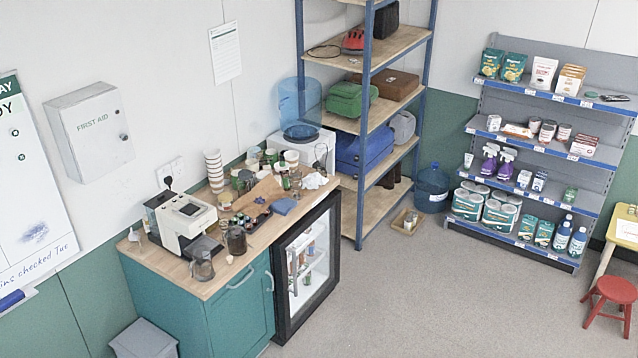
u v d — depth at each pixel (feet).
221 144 9.421
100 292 8.109
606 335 10.124
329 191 9.351
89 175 6.779
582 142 10.355
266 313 9.076
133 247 7.959
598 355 9.736
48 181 6.701
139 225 8.350
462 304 10.819
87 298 7.928
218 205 8.659
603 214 11.681
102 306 8.238
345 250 12.283
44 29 6.093
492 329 10.263
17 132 6.117
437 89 12.592
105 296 8.223
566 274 11.540
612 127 10.521
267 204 8.620
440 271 11.653
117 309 8.537
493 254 12.115
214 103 8.921
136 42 7.207
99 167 6.870
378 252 12.212
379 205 13.244
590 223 11.777
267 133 10.524
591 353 9.774
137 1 7.017
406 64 12.749
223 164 9.651
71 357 8.039
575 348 9.871
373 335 10.162
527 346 9.915
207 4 8.080
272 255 8.581
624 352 9.790
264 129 10.393
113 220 7.866
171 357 8.364
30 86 6.165
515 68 10.361
